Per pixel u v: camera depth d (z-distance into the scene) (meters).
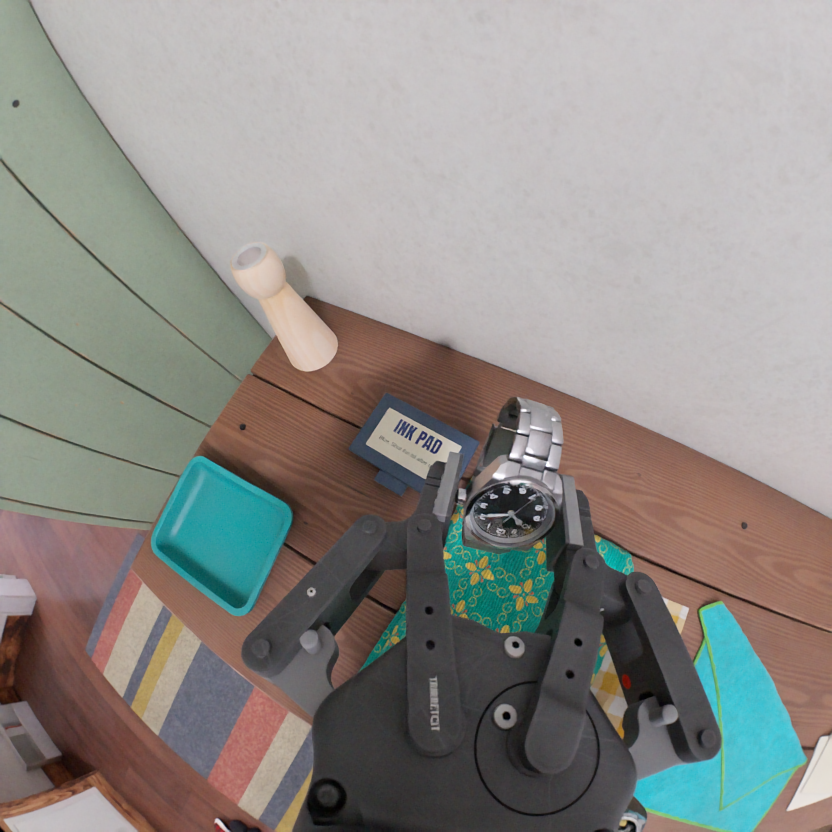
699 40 0.066
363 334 0.385
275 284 0.261
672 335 0.202
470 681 0.070
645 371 0.248
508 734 0.059
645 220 0.148
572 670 0.067
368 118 0.166
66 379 0.326
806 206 0.090
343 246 0.293
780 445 0.221
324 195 0.242
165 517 0.293
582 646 0.072
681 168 0.115
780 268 0.121
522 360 0.325
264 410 0.357
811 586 0.223
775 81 0.060
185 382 0.522
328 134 0.186
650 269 0.171
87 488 0.397
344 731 0.059
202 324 0.510
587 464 0.304
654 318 0.199
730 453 0.273
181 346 0.488
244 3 0.109
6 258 0.206
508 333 0.297
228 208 0.312
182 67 0.158
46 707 0.775
